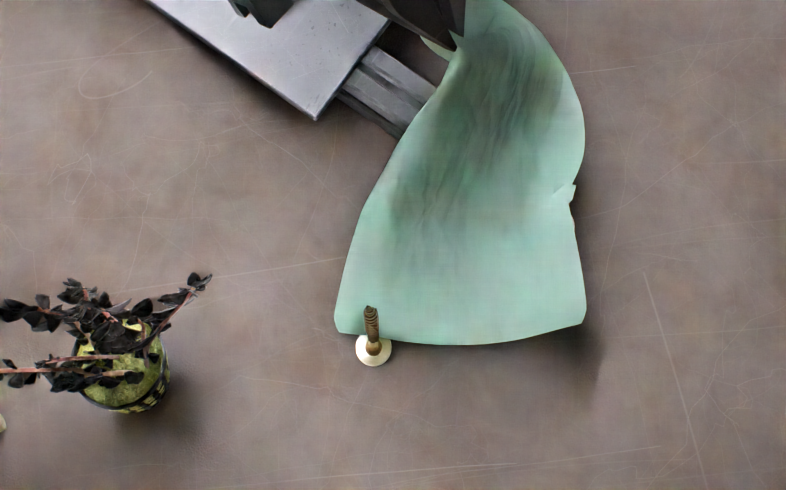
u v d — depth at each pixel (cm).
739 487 59.3
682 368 61.3
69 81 67.0
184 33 68.1
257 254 63.5
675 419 60.4
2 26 68.2
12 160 65.3
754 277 63.0
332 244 63.7
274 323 62.1
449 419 60.4
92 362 56.6
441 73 67.2
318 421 60.3
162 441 60.0
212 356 61.5
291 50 63.6
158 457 59.7
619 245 63.7
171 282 62.9
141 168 65.2
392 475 59.4
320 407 60.6
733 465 59.6
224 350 61.6
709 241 63.7
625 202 64.5
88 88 66.9
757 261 63.4
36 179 64.9
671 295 62.7
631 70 67.3
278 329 62.0
